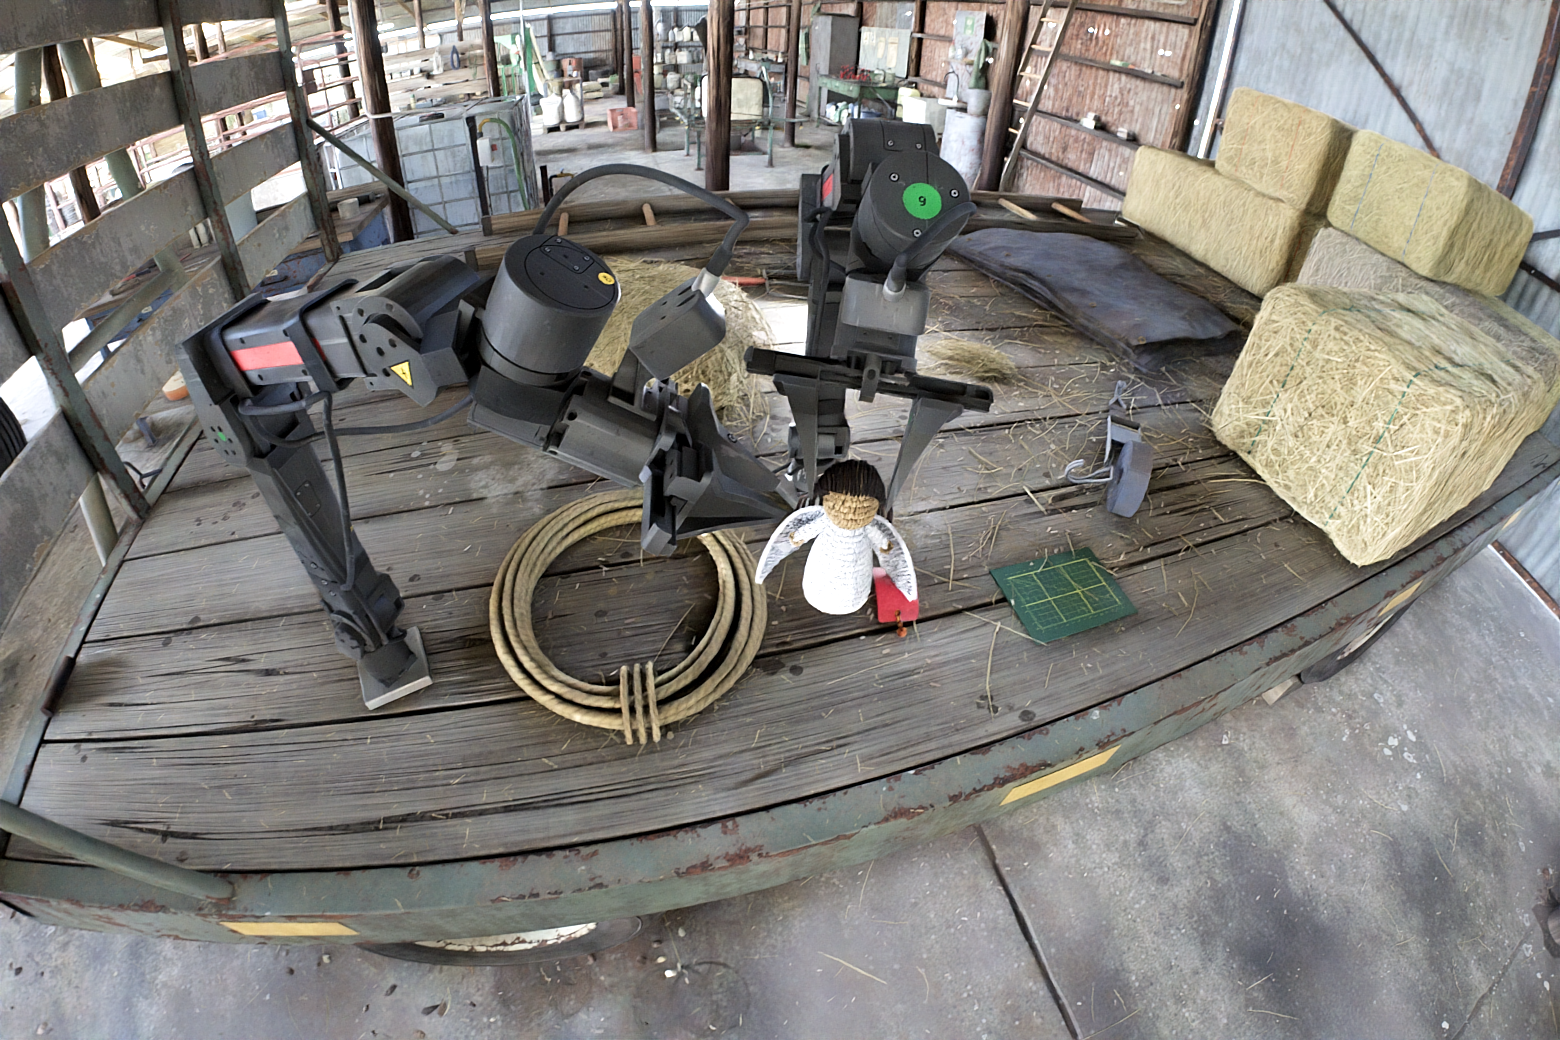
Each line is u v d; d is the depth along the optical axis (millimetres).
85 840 332
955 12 6113
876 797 606
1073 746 648
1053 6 4577
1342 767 1457
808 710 684
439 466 975
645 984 1115
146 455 2382
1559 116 1366
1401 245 1321
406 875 499
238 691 620
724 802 597
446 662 695
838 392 783
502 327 283
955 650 751
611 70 15662
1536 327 1294
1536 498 1157
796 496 926
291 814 521
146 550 776
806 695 698
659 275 1105
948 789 613
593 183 5910
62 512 631
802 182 629
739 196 2065
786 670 723
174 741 549
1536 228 1701
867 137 395
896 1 7277
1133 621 787
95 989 747
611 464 354
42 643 1467
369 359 305
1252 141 1724
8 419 1860
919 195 341
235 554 793
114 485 754
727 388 1109
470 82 6506
